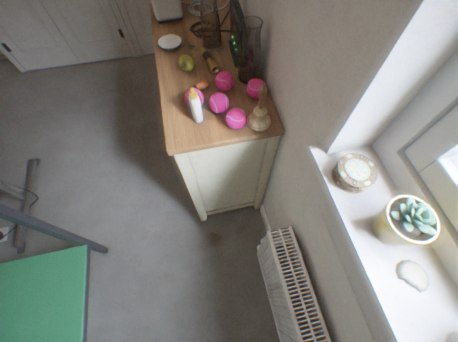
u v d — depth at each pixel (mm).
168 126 791
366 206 504
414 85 408
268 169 1046
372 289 436
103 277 1312
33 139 1733
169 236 1420
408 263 443
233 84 846
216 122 801
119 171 1619
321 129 560
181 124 796
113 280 1306
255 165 1006
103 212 1484
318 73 524
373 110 446
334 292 672
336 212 509
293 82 659
